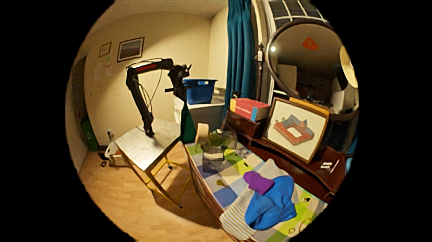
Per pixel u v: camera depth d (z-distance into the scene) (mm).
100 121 699
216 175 293
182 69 438
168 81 1214
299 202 92
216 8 776
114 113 864
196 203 621
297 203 93
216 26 1017
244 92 727
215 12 890
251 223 96
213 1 601
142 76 984
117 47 561
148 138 477
